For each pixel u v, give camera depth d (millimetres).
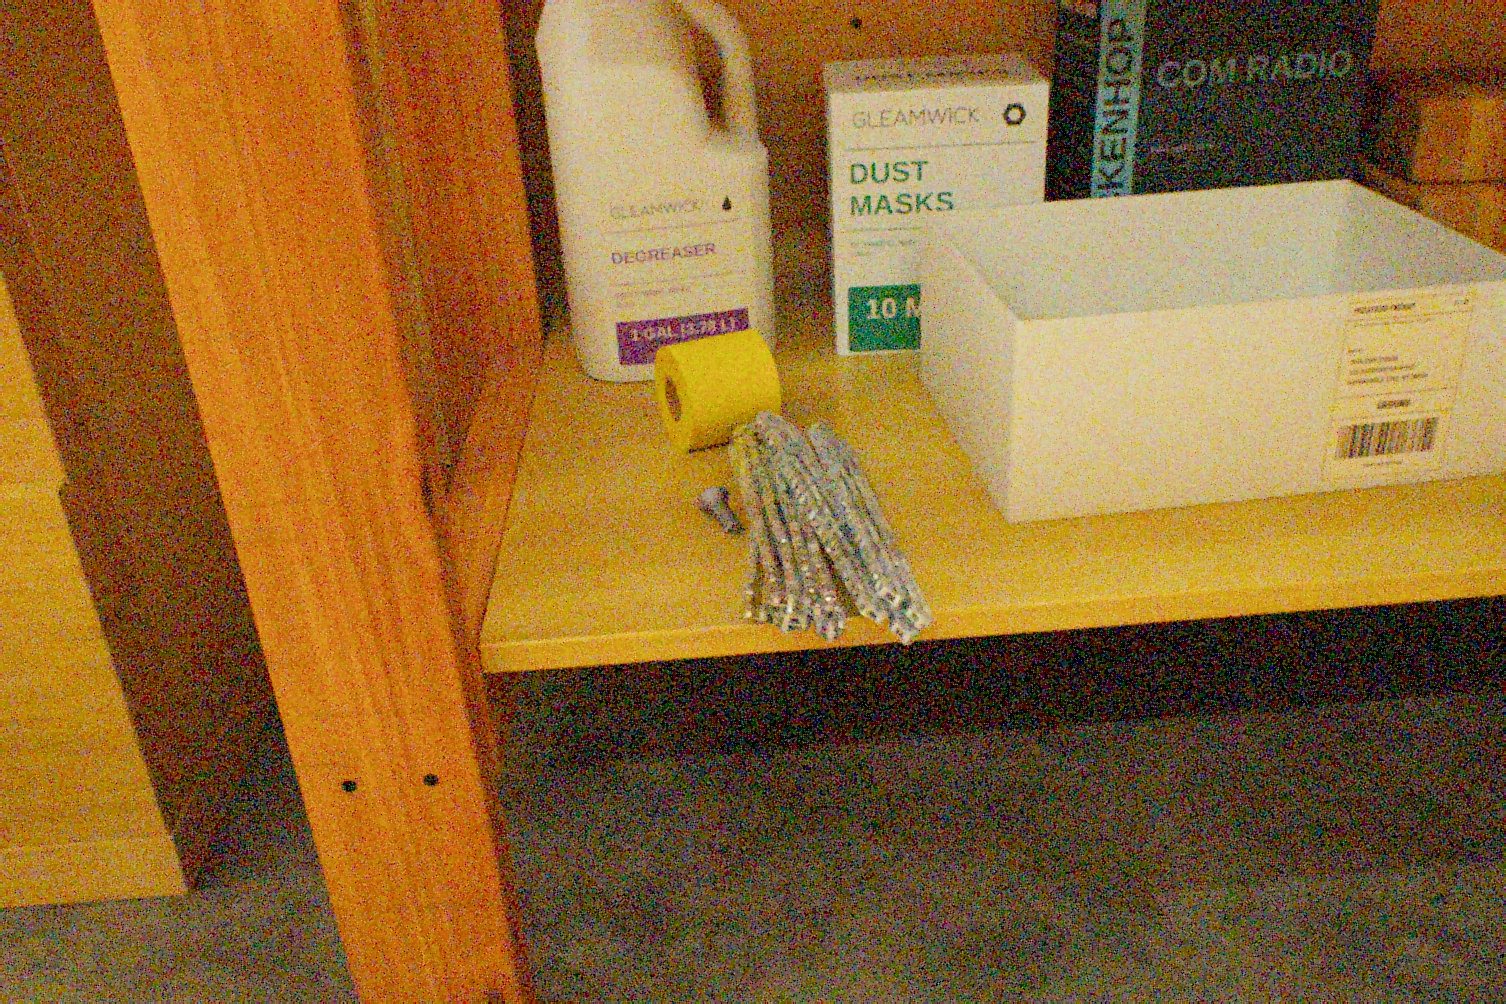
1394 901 809
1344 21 923
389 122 1053
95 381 785
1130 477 737
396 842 665
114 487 800
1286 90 940
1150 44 915
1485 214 936
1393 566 683
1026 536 730
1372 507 740
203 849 893
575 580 712
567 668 1079
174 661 870
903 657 1069
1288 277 929
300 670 614
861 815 905
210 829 908
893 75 944
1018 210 884
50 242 741
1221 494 749
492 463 850
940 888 840
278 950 820
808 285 1138
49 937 838
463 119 959
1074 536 728
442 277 1012
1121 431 723
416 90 947
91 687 788
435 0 920
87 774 817
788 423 813
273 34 485
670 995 774
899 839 882
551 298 1129
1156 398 716
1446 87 964
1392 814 878
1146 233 902
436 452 602
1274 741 952
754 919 825
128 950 826
